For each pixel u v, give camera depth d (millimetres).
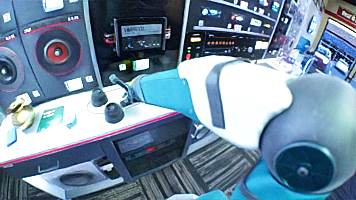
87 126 531
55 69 521
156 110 670
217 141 1613
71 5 405
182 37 809
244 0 853
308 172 52
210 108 125
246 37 1139
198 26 822
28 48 379
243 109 98
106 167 817
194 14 754
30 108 430
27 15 301
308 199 58
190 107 151
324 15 3190
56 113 540
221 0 755
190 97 145
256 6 951
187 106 155
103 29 556
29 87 469
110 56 661
